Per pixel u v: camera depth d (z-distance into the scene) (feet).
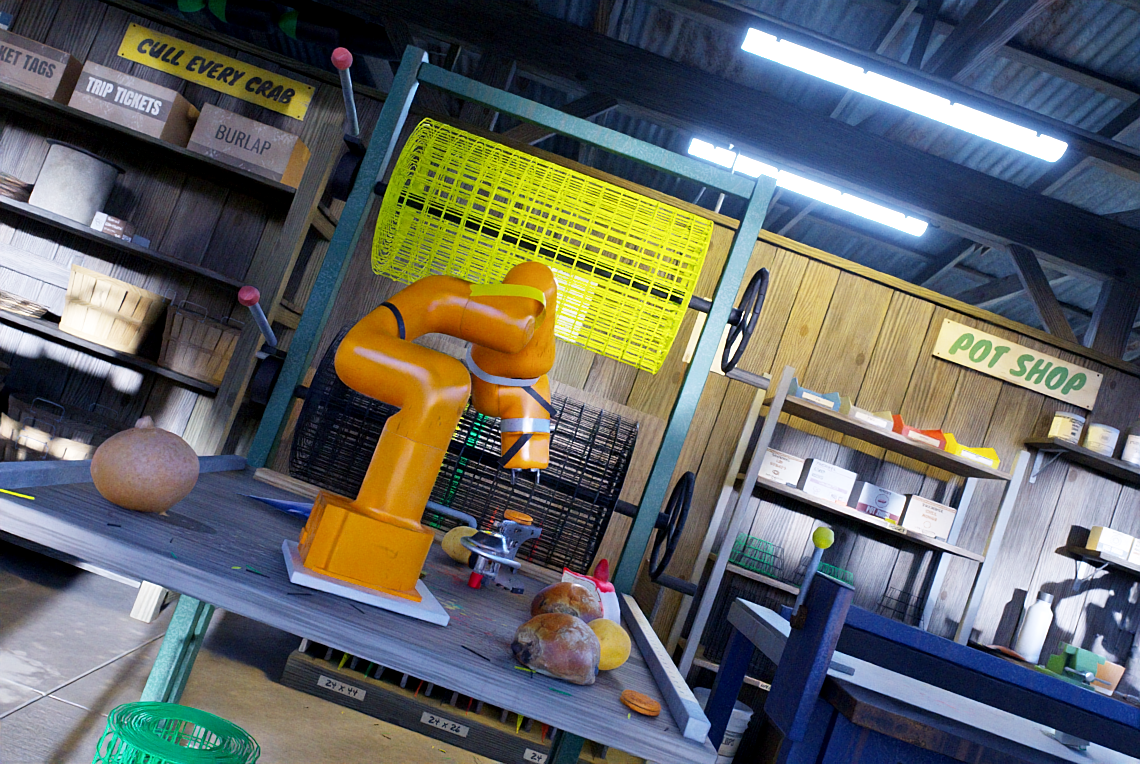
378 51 14.214
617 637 3.949
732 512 12.172
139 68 13.597
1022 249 13.982
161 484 3.743
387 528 3.773
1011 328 13.725
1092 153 12.021
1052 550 13.616
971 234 16.109
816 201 17.565
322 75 13.619
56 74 12.072
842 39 17.923
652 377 13.575
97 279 11.865
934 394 13.686
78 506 3.605
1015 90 17.611
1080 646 13.549
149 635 10.981
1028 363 13.711
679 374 13.589
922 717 4.518
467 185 13.649
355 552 3.740
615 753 12.920
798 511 13.534
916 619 13.498
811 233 24.984
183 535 3.749
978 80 17.751
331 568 3.714
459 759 10.580
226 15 14.168
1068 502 13.662
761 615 6.256
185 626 6.325
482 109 13.765
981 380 13.719
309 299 6.684
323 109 13.643
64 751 7.607
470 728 10.972
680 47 19.650
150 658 10.277
